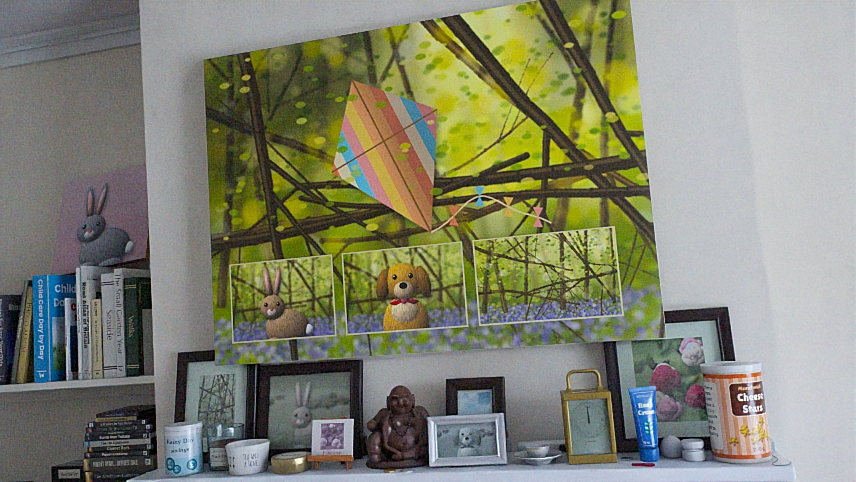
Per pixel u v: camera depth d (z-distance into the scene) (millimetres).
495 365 1522
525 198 1483
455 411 1475
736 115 1440
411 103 1564
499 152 1506
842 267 1643
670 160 1465
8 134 2249
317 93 1623
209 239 1713
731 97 1445
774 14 1719
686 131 1462
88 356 1865
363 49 1604
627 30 1463
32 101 2236
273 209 1624
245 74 1673
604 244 1435
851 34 1675
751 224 1418
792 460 1639
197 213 1727
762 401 1256
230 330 1623
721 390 1259
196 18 1767
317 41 1635
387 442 1426
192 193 1734
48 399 2117
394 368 1576
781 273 1673
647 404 1318
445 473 1341
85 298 1890
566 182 1465
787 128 1693
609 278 1427
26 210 2212
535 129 1491
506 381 1514
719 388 1262
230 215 1649
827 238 1655
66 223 2098
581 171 1459
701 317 1413
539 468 1314
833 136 1668
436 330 1504
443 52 1557
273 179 1631
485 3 1587
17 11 2022
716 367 1263
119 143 2147
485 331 1478
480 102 1526
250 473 1456
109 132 2159
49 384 1886
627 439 1397
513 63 1516
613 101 1456
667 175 1464
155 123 1774
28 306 1932
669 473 1244
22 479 2142
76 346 1923
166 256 1739
